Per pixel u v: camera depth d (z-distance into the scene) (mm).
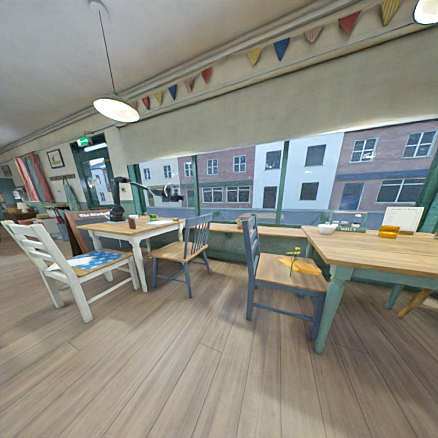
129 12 974
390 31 850
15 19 1005
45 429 490
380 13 876
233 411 527
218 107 1368
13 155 3441
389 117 967
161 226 1205
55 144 2596
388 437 467
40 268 936
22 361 698
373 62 931
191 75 1362
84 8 951
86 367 670
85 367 670
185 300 1106
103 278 1426
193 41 1157
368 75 954
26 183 3335
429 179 1059
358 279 1315
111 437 472
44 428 492
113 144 2056
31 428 492
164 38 1133
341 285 587
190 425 495
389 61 905
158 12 975
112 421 506
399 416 511
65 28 1061
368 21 902
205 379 621
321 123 1109
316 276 806
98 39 1136
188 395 571
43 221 3167
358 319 918
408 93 908
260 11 975
